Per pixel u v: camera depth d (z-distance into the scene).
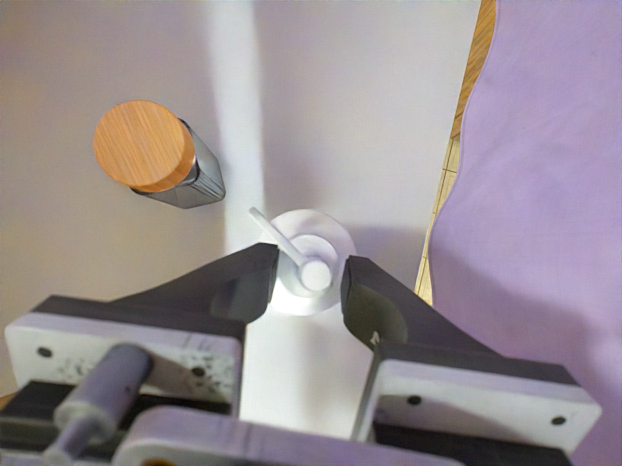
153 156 0.171
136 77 0.281
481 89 0.281
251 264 0.114
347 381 0.280
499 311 0.196
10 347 0.062
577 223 0.145
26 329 0.060
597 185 0.143
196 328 0.066
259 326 0.277
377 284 0.114
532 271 0.167
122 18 0.283
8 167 0.270
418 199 0.294
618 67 0.156
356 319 0.117
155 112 0.173
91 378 0.053
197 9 0.289
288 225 0.172
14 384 0.261
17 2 0.278
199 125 0.283
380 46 0.300
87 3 0.282
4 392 0.260
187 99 0.284
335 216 0.288
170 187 0.186
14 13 0.277
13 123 0.272
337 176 0.290
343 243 0.174
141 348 0.060
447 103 0.301
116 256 0.272
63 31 0.279
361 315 0.115
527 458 0.064
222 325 0.067
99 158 0.169
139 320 0.065
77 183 0.273
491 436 0.067
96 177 0.274
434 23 0.305
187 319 0.067
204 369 0.062
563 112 0.185
